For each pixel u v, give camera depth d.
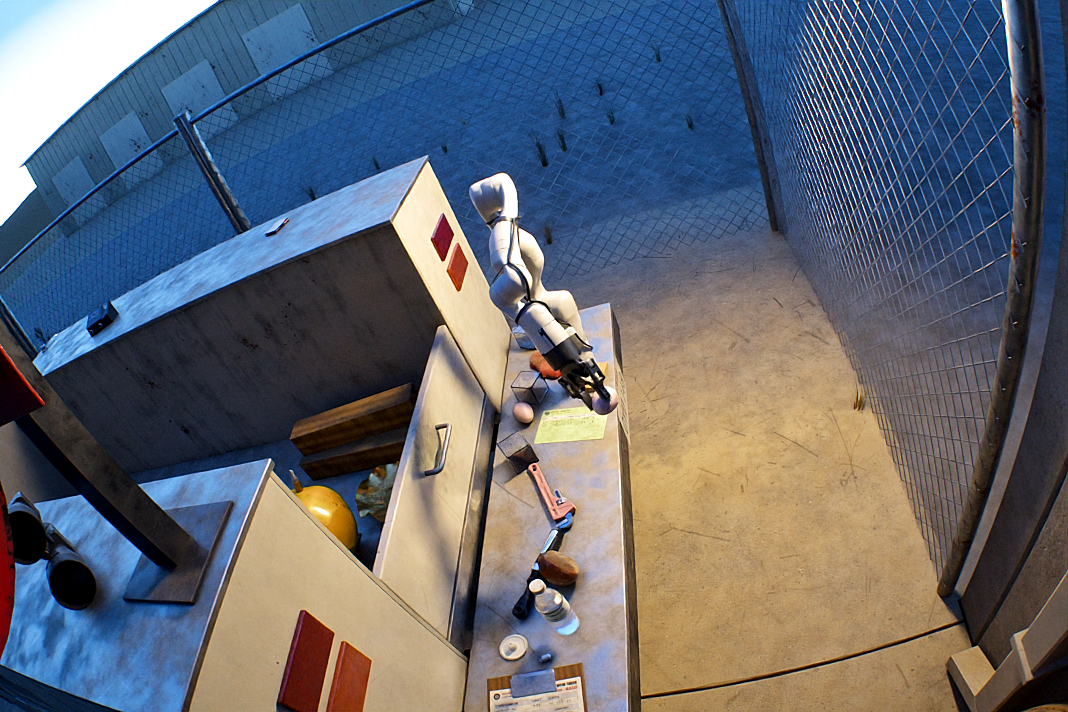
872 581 1.681
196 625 0.700
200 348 1.941
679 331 2.961
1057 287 0.776
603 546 1.516
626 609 1.358
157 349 1.952
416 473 1.443
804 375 2.463
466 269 2.085
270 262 1.737
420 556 1.348
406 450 1.452
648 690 1.684
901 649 1.466
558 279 3.613
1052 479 0.885
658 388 2.712
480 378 2.000
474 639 1.412
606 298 3.382
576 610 1.394
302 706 0.802
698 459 2.335
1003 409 1.012
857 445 2.101
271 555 0.884
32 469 2.245
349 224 1.712
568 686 1.235
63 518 1.054
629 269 3.531
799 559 1.852
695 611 1.849
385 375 1.986
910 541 1.725
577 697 1.207
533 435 1.916
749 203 3.675
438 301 1.821
